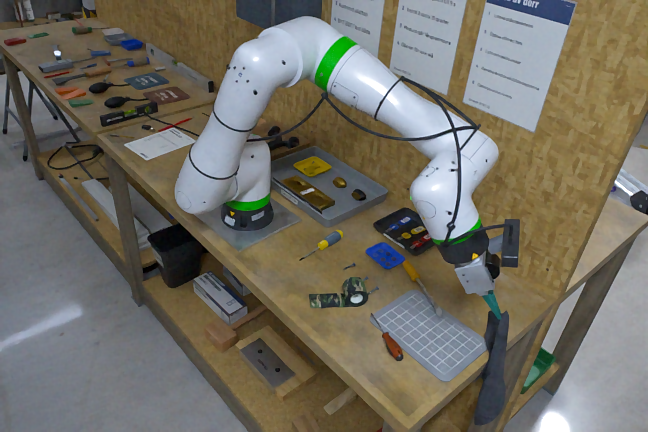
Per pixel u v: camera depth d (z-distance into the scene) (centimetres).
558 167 124.0
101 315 239.4
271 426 182.4
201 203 129.2
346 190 173.4
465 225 100.8
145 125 199.9
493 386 121.1
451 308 132.7
